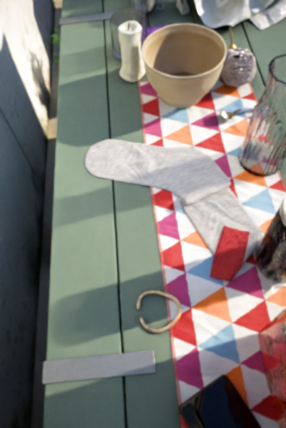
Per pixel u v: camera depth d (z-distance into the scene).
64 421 0.482
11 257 0.979
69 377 0.506
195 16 0.908
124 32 0.707
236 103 0.749
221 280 0.563
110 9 0.946
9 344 0.906
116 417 0.480
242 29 0.871
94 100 0.781
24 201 1.134
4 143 1.015
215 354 0.511
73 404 0.491
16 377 0.928
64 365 0.515
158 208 0.635
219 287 0.558
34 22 1.494
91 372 0.508
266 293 0.549
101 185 0.668
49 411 0.489
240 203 0.628
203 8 0.892
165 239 0.605
